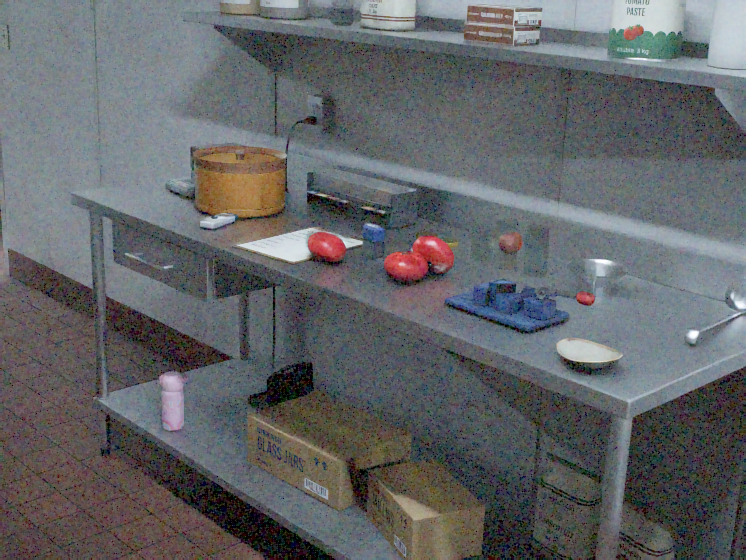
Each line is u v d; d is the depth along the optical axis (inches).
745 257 97.16
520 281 102.43
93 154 182.63
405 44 107.26
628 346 86.18
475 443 127.02
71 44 181.46
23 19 192.73
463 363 126.12
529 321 89.04
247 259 106.75
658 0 89.50
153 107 166.01
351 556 105.68
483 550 107.65
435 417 131.34
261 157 126.98
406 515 103.51
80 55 179.87
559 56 93.79
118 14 168.70
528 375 82.06
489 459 125.78
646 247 103.55
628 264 105.43
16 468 138.17
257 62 144.80
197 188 123.39
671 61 91.39
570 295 87.30
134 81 168.75
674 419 105.87
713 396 102.17
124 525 125.62
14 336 184.06
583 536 102.74
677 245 102.12
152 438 130.58
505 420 122.76
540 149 112.13
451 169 121.99
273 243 111.66
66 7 180.47
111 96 174.78
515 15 100.04
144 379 167.97
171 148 164.32
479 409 125.53
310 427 120.09
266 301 153.11
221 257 110.06
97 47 175.28
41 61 190.52
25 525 124.81
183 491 133.96
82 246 191.57
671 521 108.31
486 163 117.96
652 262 103.36
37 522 125.55
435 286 99.88
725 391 101.12
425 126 123.80
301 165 140.23
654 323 91.92
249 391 144.09
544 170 112.23
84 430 149.65
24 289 208.99
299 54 138.05
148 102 166.82
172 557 119.42
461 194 120.41
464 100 118.69
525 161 113.89
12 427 149.73
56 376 167.83
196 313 167.47
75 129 185.75
